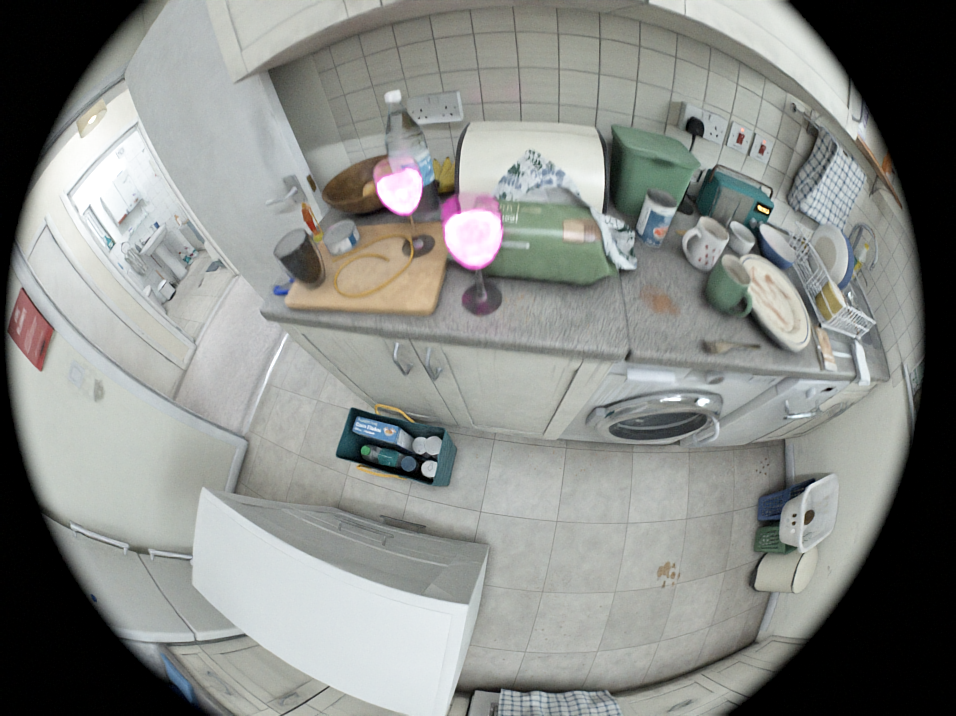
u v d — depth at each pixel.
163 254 2.269
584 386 0.582
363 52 0.492
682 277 0.475
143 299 1.239
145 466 0.612
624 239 0.507
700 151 0.515
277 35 0.239
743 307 0.413
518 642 0.692
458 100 0.587
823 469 0.443
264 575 0.366
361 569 0.425
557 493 1.059
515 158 0.537
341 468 1.224
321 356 0.772
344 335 0.609
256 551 0.398
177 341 1.637
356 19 0.259
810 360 0.305
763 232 0.471
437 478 0.913
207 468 1.007
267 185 0.730
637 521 0.915
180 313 2.221
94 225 1.089
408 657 0.278
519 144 0.535
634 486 1.005
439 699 0.209
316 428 1.351
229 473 1.153
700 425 0.690
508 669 0.605
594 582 0.804
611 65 0.425
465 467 1.178
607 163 0.489
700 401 0.561
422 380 0.741
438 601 0.351
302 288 0.564
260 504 0.630
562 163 0.516
